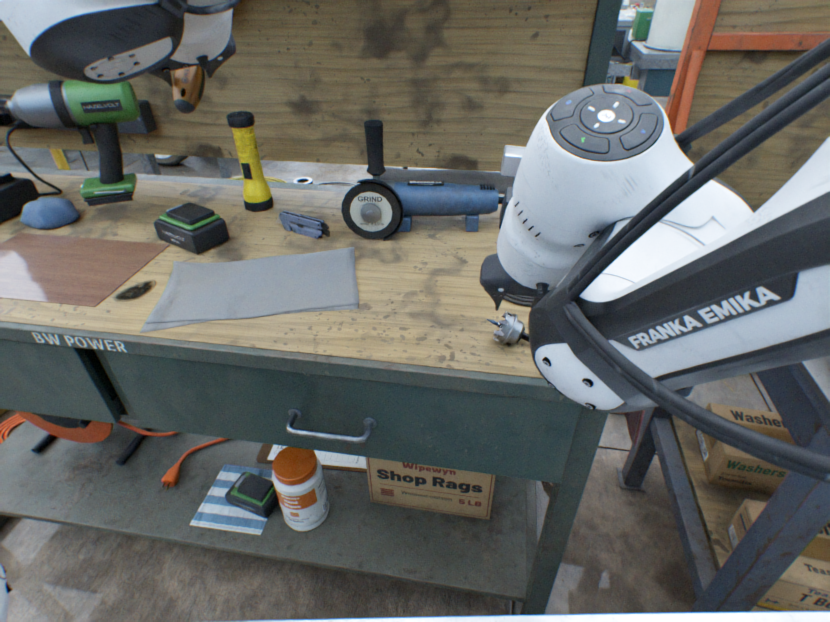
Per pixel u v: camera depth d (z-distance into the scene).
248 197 1.048
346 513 1.222
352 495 1.262
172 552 1.365
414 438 0.751
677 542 1.370
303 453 1.125
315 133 1.095
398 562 1.123
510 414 0.684
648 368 0.272
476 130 1.032
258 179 1.037
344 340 0.709
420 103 1.019
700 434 1.238
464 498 1.168
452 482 1.139
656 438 1.287
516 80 0.964
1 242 0.964
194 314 0.761
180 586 1.292
